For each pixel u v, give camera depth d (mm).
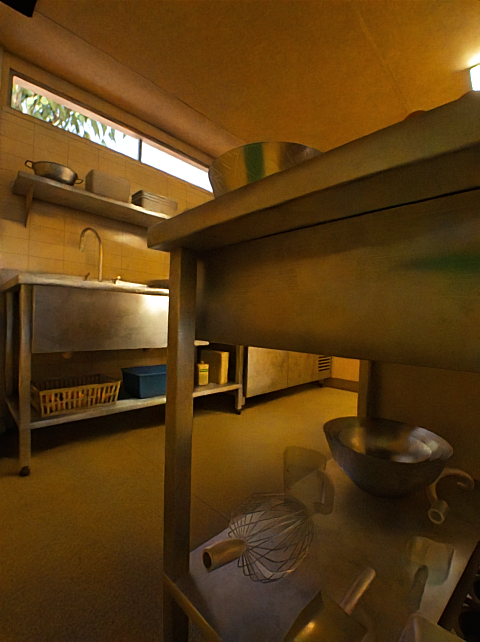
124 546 882
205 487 1227
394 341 302
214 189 515
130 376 1774
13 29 1491
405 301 295
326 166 273
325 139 2435
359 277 329
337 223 349
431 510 678
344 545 614
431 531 657
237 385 2185
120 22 1468
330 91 1908
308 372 2862
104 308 1436
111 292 1459
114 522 987
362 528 668
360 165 250
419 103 1965
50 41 1571
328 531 657
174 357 513
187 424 526
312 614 436
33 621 633
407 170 231
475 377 951
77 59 1696
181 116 2206
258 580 490
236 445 1660
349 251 338
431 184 252
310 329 374
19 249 1725
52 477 1246
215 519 1027
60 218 1877
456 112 199
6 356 1643
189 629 640
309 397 2786
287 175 306
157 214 2056
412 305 290
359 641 398
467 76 1709
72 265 1941
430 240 279
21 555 820
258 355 2309
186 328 518
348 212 327
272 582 519
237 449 1608
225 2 1361
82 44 1595
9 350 1652
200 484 1249
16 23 1458
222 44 1592
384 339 309
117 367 2186
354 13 1383
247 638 419
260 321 435
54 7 1381
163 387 1798
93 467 1351
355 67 1707
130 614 668
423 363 282
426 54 1585
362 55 1622
